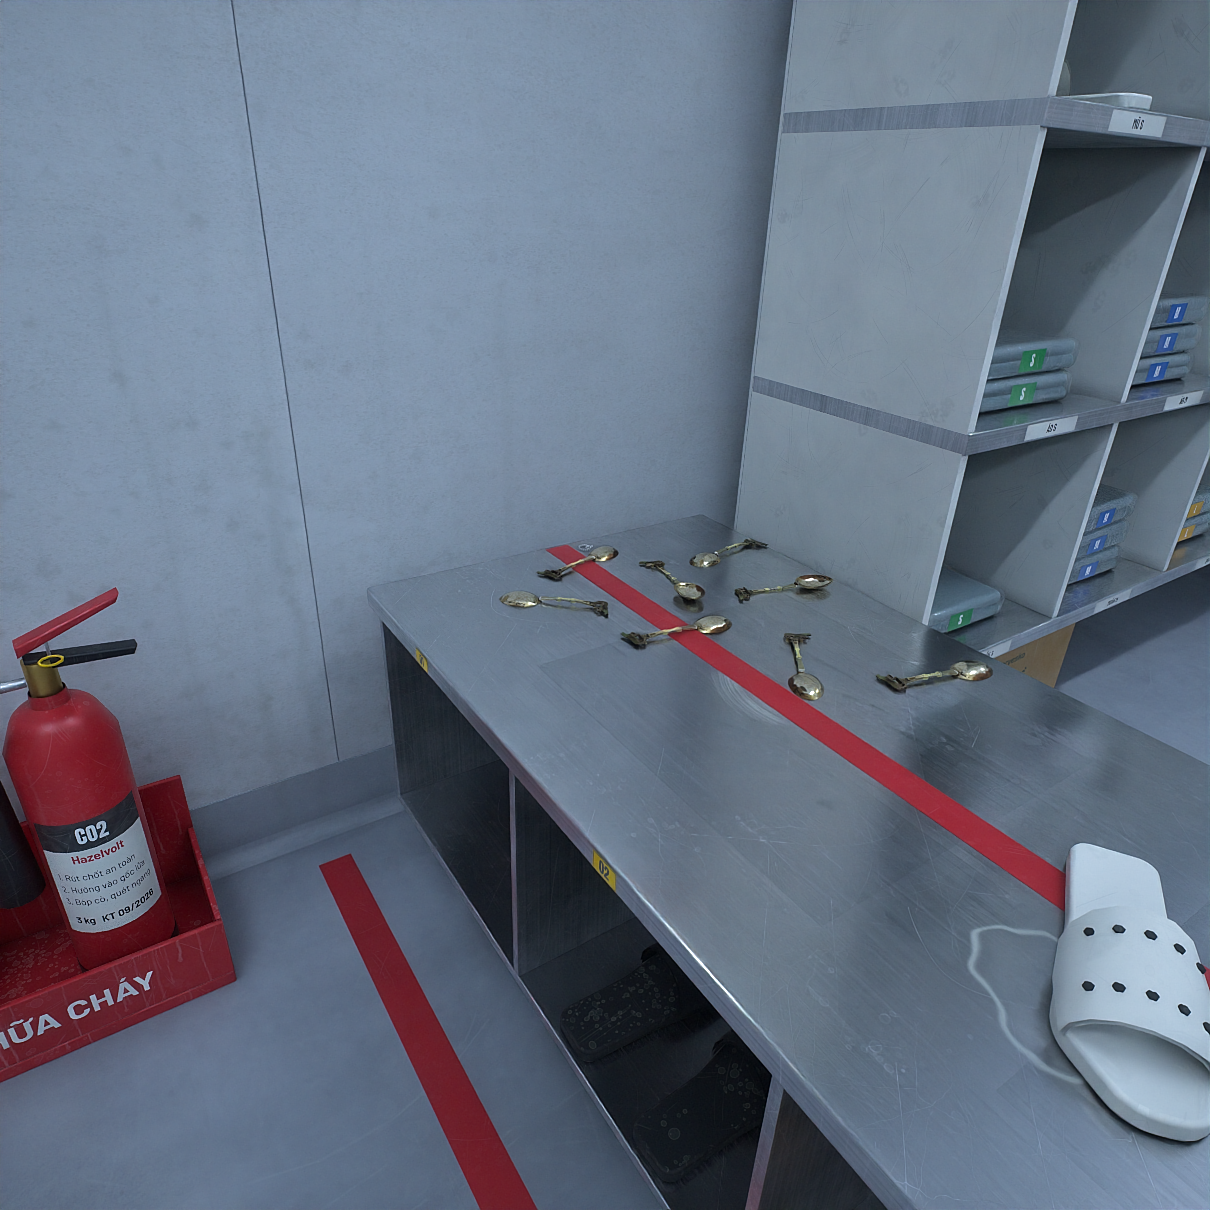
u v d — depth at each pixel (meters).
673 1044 0.936
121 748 0.960
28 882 0.958
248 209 0.944
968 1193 0.468
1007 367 1.169
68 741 0.898
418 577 1.163
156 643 1.080
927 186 1.049
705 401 1.439
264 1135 0.913
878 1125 0.500
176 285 0.934
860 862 0.697
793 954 0.611
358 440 1.122
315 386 1.063
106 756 0.932
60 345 0.897
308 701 1.239
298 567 1.147
